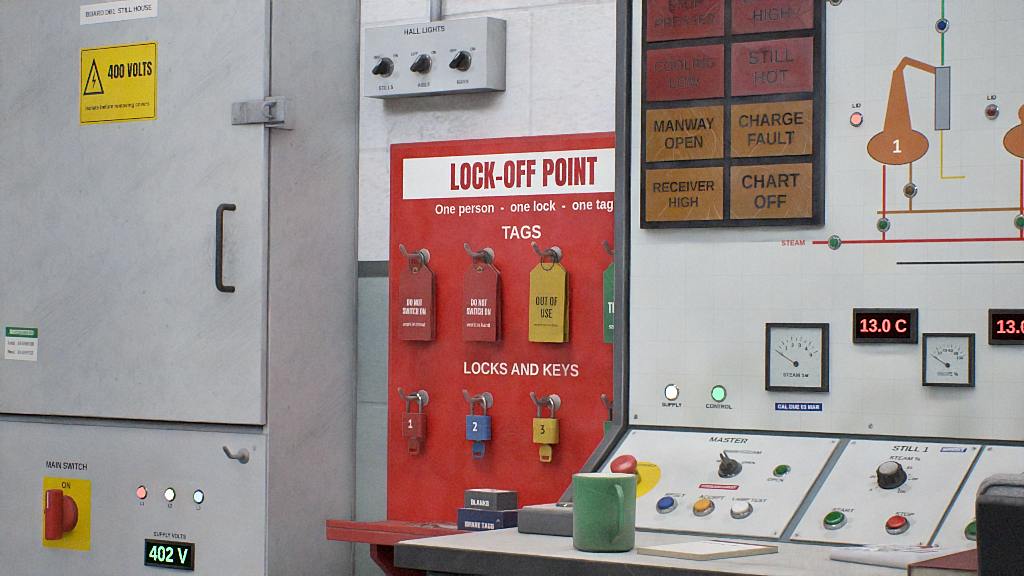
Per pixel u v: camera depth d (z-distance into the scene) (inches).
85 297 152.53
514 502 138.07
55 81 154.85
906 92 114.73
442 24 143.31
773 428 119.19
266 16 142.83
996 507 84.58
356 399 149.91
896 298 114.86
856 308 116.04
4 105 158.14
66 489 154.22
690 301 122.58
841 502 111.75
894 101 115.15
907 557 98.89
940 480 110.37
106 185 151.45
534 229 140.44
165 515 148.17
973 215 112.30
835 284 117.06
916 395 114.05
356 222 149.97
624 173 125.10
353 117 149.74
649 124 123.69
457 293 144.16
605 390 136.85
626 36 125.25
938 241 113.46
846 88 116.88
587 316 137.79
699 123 121.66
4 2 158.35
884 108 115.49
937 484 110.18
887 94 115.40
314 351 146.39
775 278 119.30
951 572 92.43
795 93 118.14
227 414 143.99
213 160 145.22
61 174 154.28
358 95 150.18
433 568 108.27
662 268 123.75
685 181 122.16
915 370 114.11
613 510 104.84
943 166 113.37
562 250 139.07
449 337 144.50
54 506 152.79
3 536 158.20
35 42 156.22
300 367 145.25
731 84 120.47
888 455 113.78
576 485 105.62
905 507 109.50
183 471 147.21
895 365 114.82
